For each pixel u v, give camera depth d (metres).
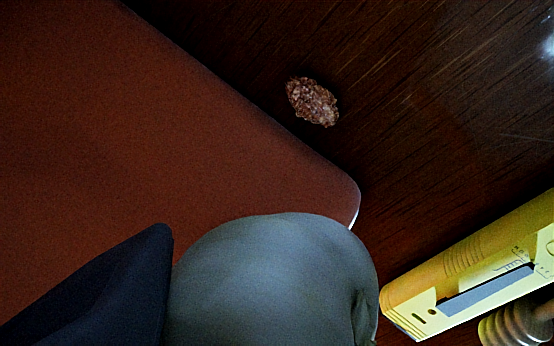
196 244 0.082
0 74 0.206
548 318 0.256
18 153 0.194
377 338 0.334
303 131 0.261
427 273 0.264
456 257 0.251
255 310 0.063
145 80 0.238
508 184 0.237
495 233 0.236
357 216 0.281
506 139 0.225
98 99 0.223
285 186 0.244
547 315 0.255
